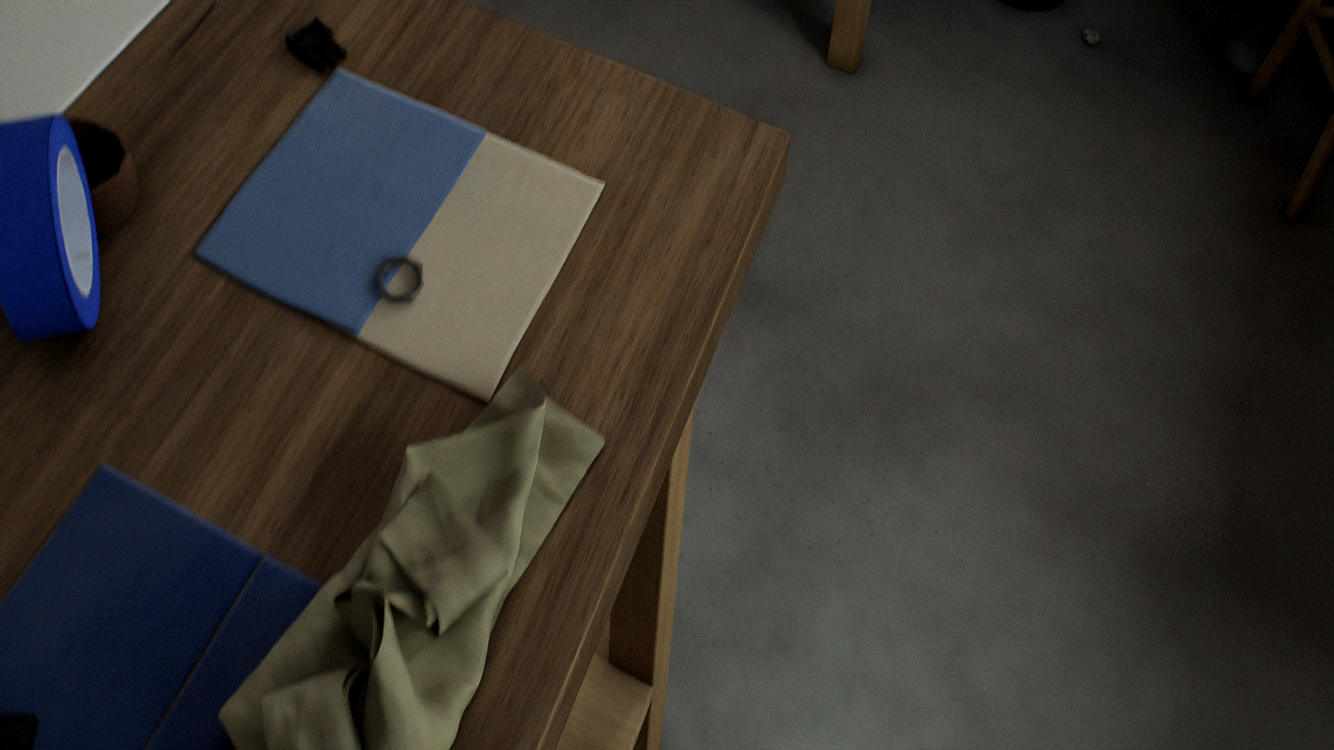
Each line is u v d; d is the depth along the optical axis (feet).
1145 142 7.609
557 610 2.503
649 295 2.993
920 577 5.783
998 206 7.213
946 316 6.708
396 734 2.155
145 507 2.572
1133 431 6.343
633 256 3.061
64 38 3.383
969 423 6.308
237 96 3.300
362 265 2.978
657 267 3.046
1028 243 7.058
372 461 2.677
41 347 2.795
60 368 2.765
